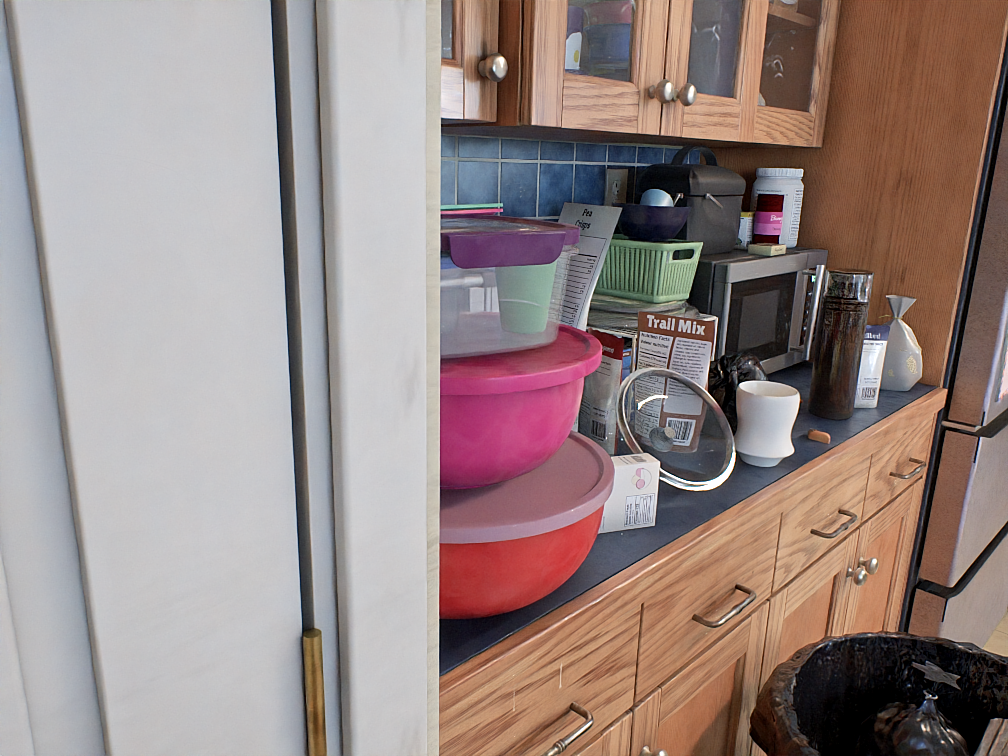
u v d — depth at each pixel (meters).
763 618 1.137
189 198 0.357
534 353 0.688
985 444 1.607
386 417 0.446
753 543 1.054
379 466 0.450
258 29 0.364
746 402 1.098
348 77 0.384
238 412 0.397
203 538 0.398
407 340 0.445
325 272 0.415
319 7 0.375
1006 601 2.264
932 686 1.061
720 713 1.118
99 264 0.336
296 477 0.444
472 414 0.615
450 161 1.302
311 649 0.451
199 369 0.378
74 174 0.322
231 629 0.421
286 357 0.411
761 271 1.465
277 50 0.382
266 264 0.392
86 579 0.361
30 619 0.354
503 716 0.719
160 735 0.403
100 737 0.390
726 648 1.062
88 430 0.346
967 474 1.598
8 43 0.304
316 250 0.408
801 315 1.637
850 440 1.243
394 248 0.425
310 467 0.434
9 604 0.343
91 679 0.380
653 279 1.325
